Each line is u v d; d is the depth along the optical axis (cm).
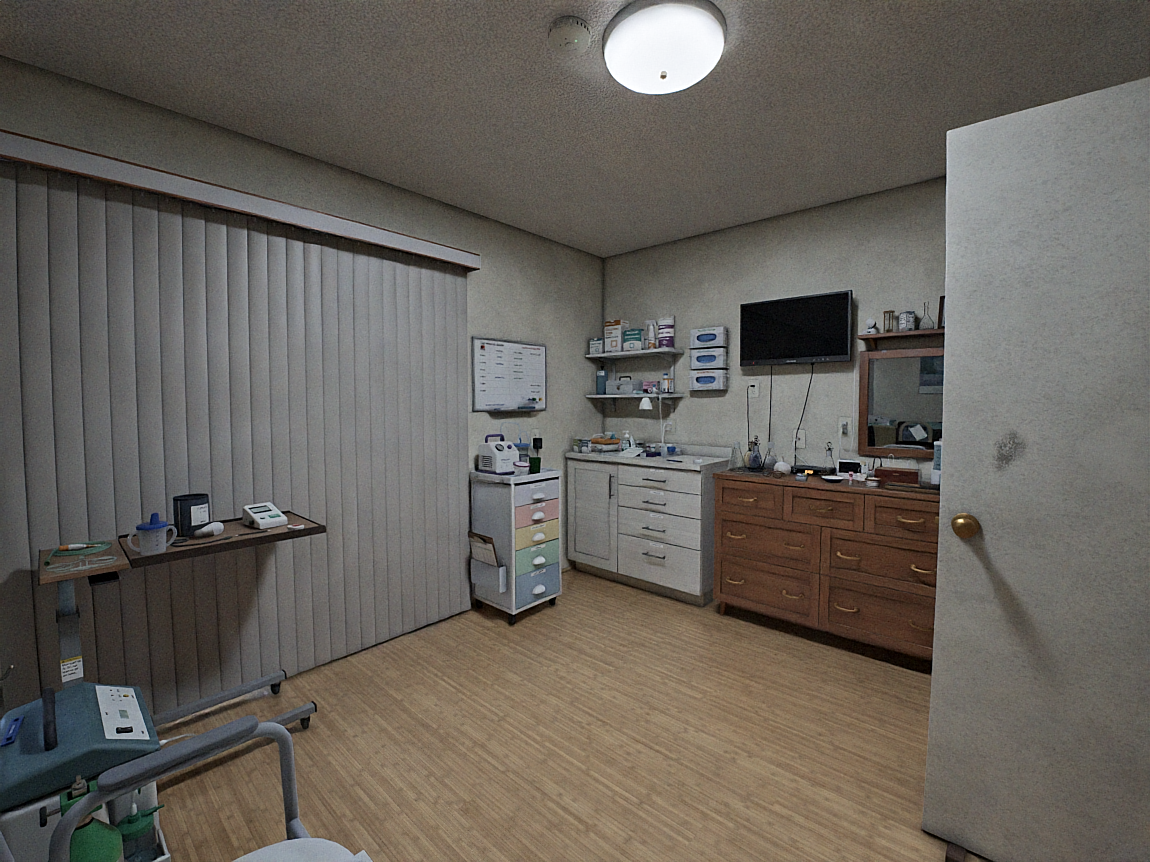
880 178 248.8
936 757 136.6
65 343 162.9
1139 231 107.4
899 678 220.5
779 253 301.7
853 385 276.9
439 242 280.2
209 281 194.1
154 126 183.1
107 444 172.0
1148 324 107.1
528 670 230.6
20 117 156.0
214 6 137.0
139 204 176.5
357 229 226.7
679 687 216.3
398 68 166.4
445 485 280.6
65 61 156.6
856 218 272.7
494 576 276.5
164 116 185.2
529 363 334.3
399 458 259.3
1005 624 126.0
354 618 242.4
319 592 229.5
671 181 255.4
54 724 100.5
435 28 148.2
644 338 352.0
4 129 153.4
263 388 209.7
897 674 223.8
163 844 113.9
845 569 240.4
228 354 199.6
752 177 250.0
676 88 164.7
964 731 132.2
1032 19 140.4
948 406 133.1
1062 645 118.5
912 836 138.0
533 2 138.5
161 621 184.6
